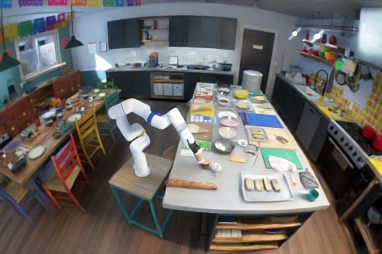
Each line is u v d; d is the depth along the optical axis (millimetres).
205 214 1832
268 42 4040
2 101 2230
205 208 918
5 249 815
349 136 1684
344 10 1649
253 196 988
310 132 2676
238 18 3800
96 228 1505
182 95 4519
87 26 4020
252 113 1977
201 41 3911
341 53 2269
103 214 1680
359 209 1234
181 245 1486
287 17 3602
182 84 4320
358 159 1436
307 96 2858
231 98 2386
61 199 1716
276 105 4405
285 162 1207
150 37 4054
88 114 2047
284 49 4039
